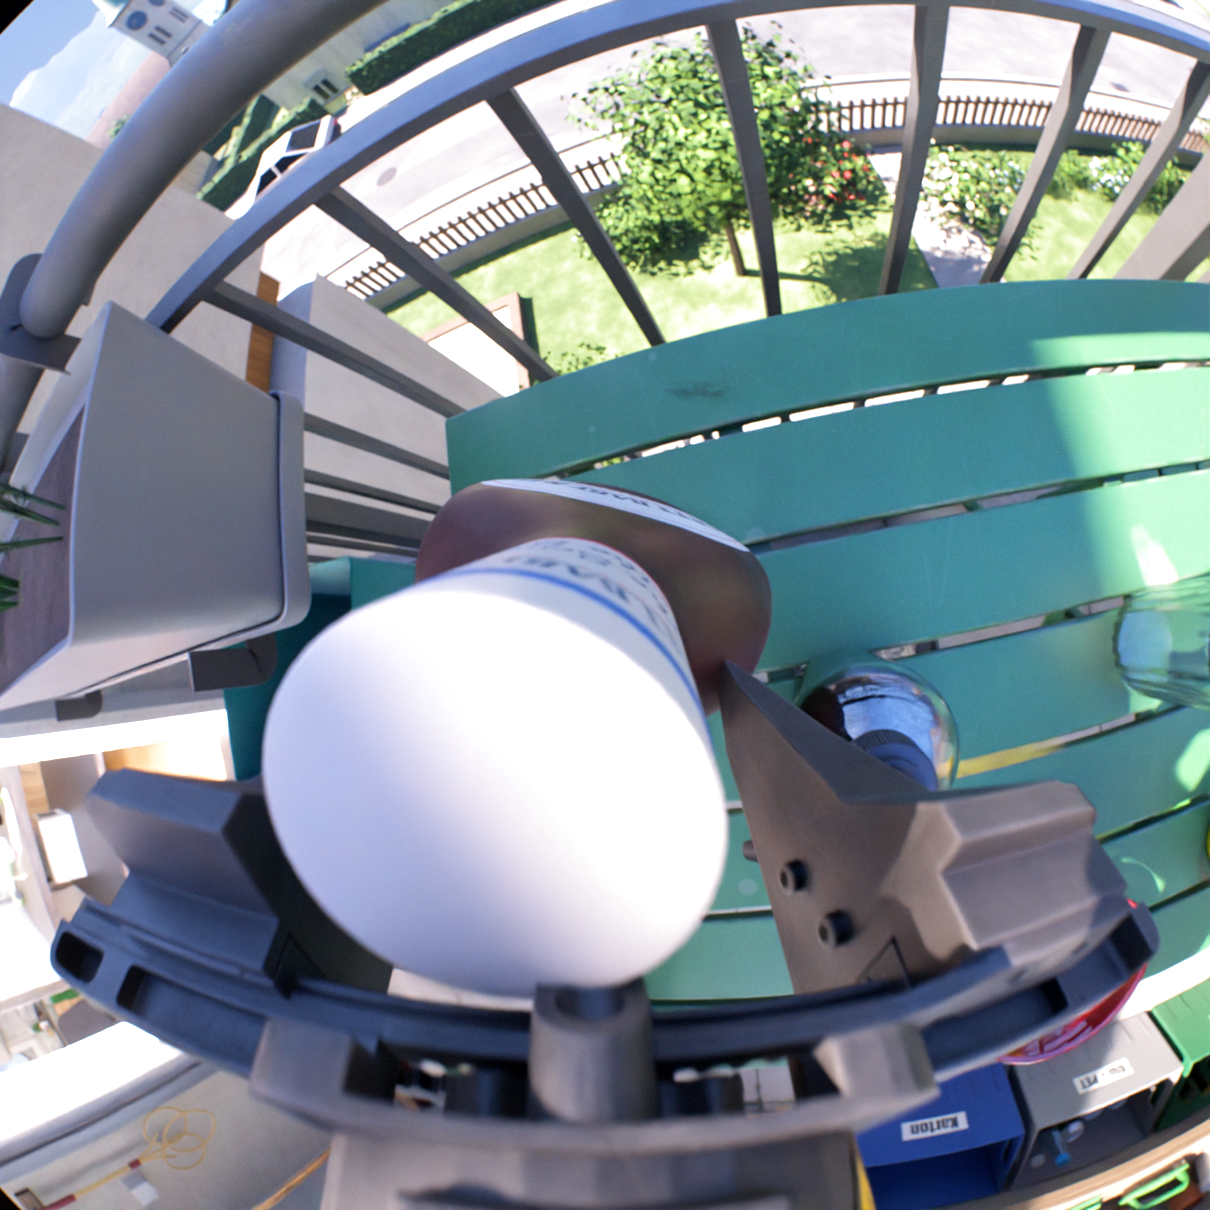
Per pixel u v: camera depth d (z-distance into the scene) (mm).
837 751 86
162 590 183
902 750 136
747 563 136
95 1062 550
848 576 278
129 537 166
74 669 210
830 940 68
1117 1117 513
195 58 71
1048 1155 539
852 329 276
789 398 288
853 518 278
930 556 264
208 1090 752
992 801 52
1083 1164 443
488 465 346
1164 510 213
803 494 286
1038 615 244
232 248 180
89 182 93
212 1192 527
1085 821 50
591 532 104
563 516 110
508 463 341
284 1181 755
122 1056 627
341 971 64
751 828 106
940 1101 739
